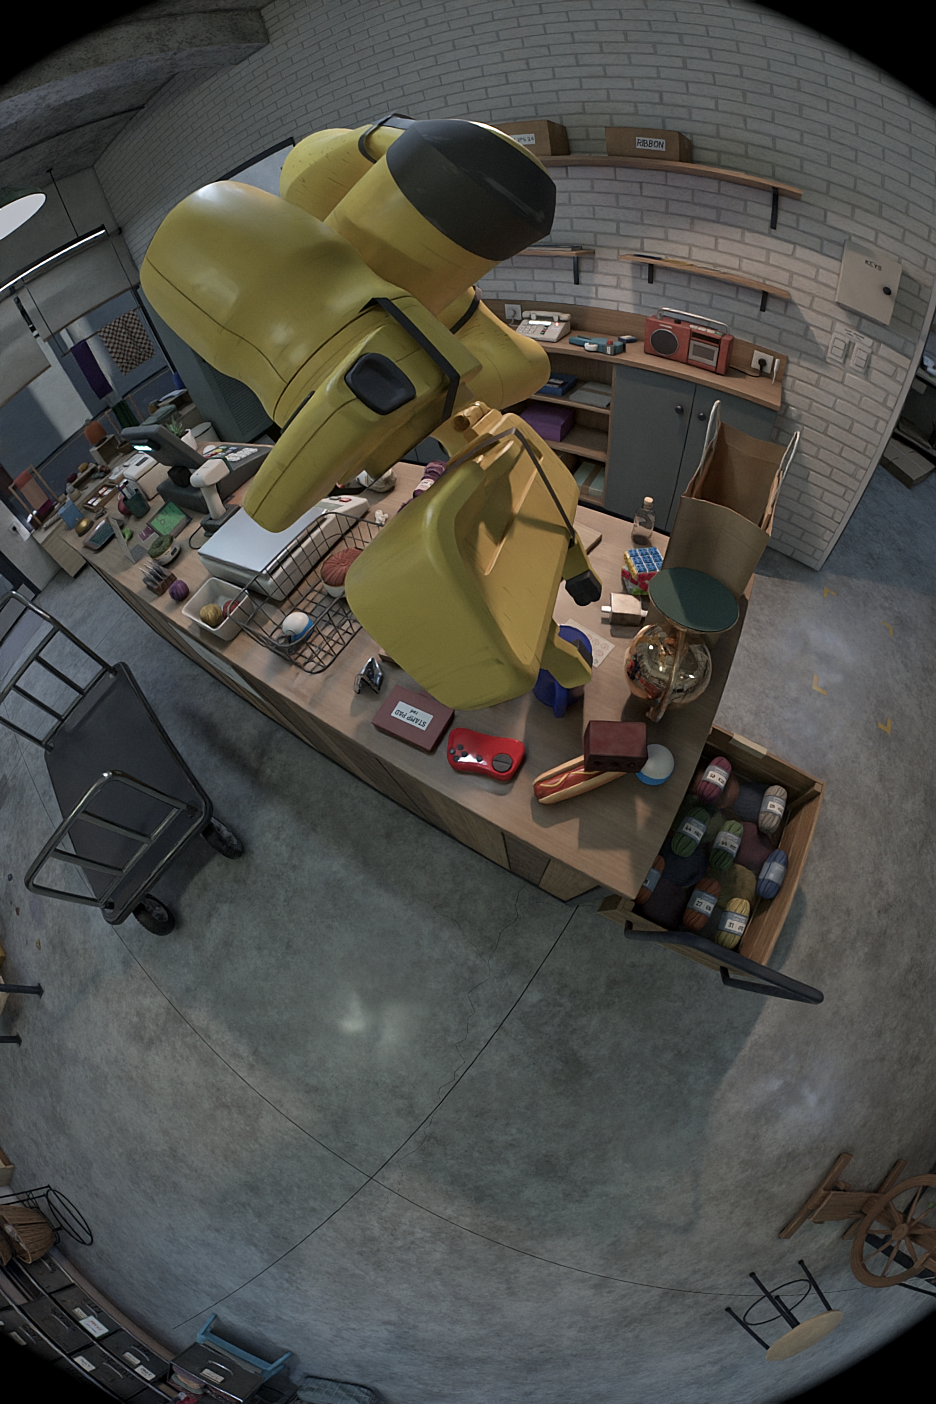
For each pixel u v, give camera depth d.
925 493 2.012
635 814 0.564
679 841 1.026
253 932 1.393
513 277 1.397
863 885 1.108
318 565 0.883
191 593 0.923
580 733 0.630
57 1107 0.971
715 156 0.466
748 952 0.889
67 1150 0.840
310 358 0.130
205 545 0.861
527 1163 0.901
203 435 2.856
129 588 0.999
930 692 1.361
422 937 1.330
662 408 1.382
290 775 1.670
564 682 0.224
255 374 0.140
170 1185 0.838
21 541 2.515
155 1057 1.157
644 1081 0.988
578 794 0.575
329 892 1.438
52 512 2.555
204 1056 1.165
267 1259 0.668
